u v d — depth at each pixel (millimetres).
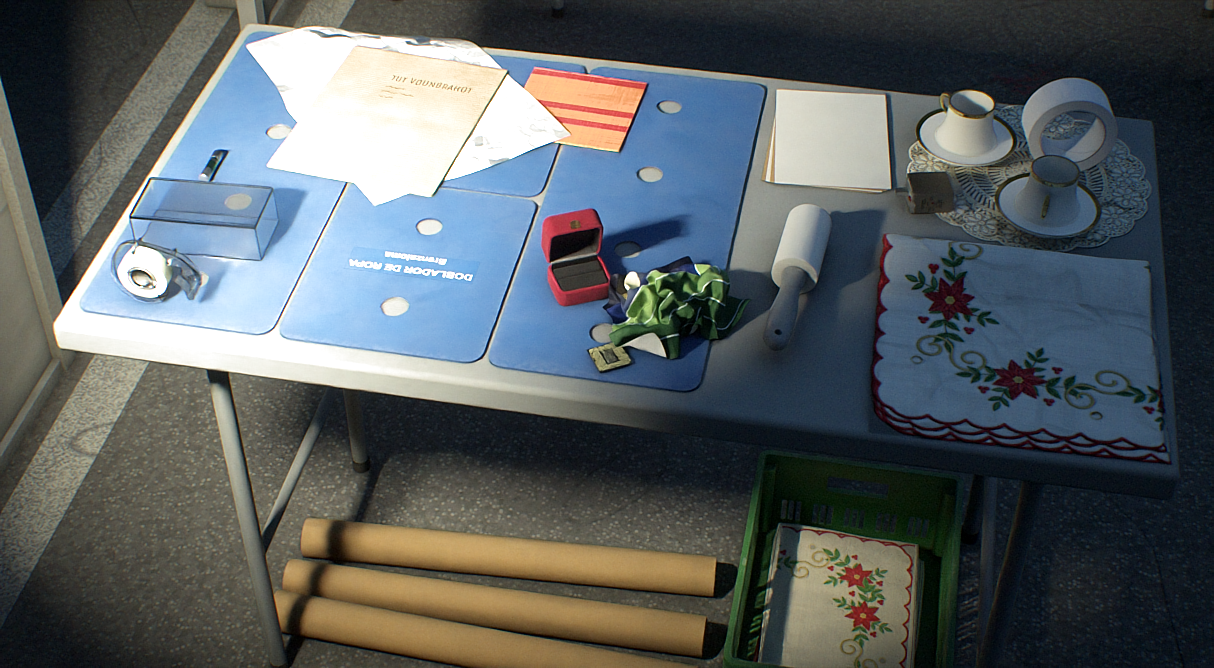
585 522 2669
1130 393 1808
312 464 2759
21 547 2625
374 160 2107
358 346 1864
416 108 2186
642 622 2455
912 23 3734
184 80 3567
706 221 2025
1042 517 2677
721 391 1818
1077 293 1901
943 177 2044
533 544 2560
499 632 2442
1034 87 3554
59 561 2606
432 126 2158
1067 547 2631
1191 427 2822
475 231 2011
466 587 2500
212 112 2189
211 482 2729
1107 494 2712
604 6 3781
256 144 2138
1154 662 2469
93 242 3174
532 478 2737
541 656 2412
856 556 2528
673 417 1805
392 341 1870
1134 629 2513
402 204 2048
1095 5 3795
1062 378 1824
